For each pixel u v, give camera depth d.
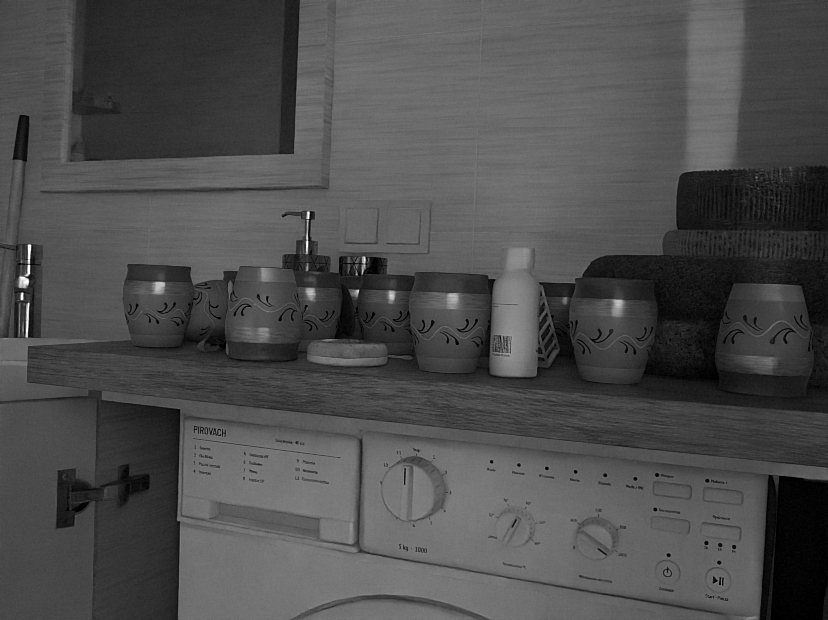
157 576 0.963
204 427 0.862
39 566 0.820
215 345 0.849
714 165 1.066
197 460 0.866
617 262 0.749
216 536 0.863
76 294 1.485
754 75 1.046
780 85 1.034
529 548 0.730
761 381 0.607
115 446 0.888
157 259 1.413
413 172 1.229
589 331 0.656
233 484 0.849
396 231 1.225
